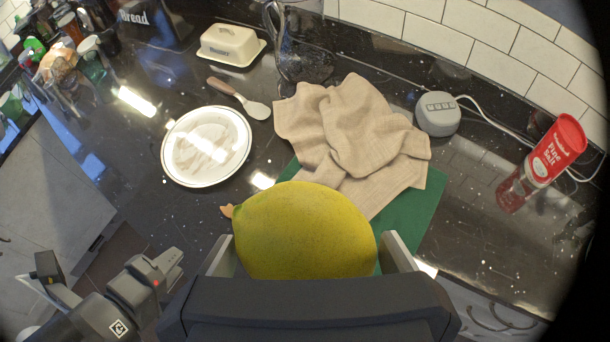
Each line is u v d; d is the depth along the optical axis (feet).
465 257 1.350
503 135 1.723
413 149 1.726
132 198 1.907
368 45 2.122
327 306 0.289
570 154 1.087
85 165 2.140
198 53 2.601
